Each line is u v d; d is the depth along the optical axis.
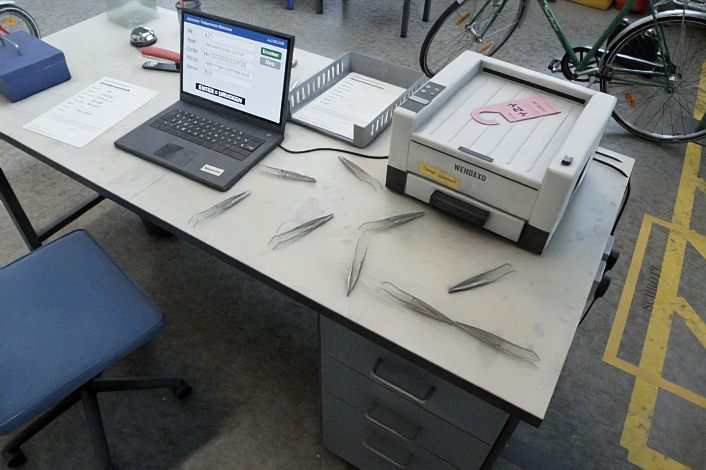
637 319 1.844
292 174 1.154
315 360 1.684
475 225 1.058
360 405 1.137
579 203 1.121
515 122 1.037
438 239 1.025
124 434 1.479
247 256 0.975
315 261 0.972
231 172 1.128
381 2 3.967
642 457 1.476
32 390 1.078
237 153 1.179
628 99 2.614
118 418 1.513
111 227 2.092
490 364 0.824
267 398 1.582
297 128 1.291
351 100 1.383
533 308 0.908
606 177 1.193
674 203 2.331
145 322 1.221
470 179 0.983
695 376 1.677
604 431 1.534
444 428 0.999
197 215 1.051
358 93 1.411
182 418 1.523
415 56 3.302
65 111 1.317
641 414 1.576
